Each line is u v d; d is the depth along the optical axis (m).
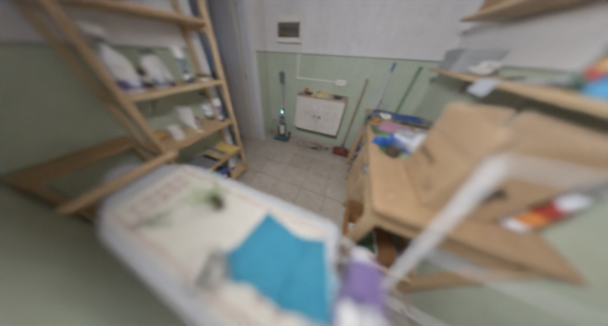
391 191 0.607
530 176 0.363
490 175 0.219
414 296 0.886
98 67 0.552
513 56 0.751
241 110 2.262
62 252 0.399
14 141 0.576
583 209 0.423
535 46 0.669
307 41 1.664
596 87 0.345
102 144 0.781
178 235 0.430
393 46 1.399
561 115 0.523
